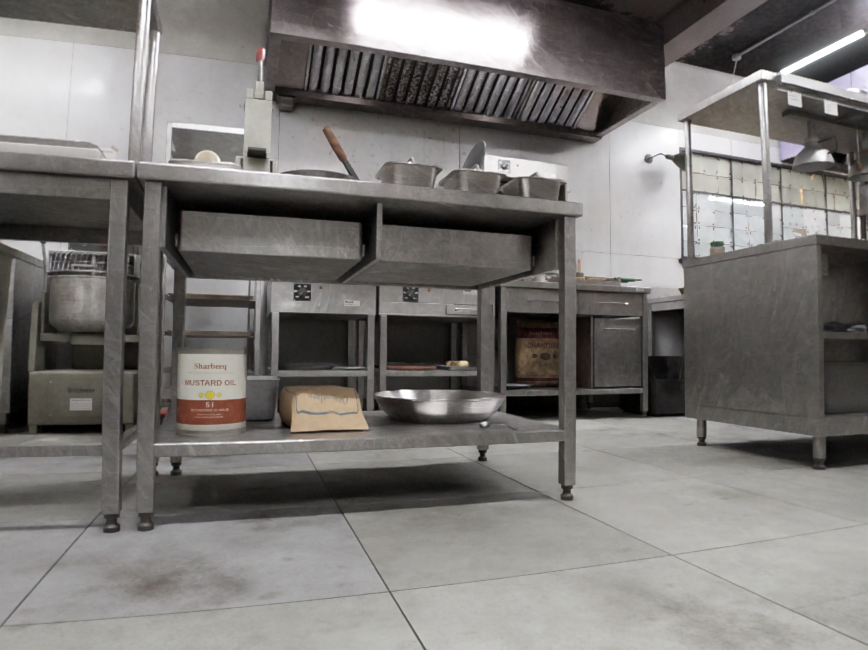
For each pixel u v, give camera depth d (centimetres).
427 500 164.5
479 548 124.0
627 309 377.1
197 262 169.9
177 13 366.0
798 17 413.1
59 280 278.3
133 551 117.5
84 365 319.7
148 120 171.1
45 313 288.7
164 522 138.4
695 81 493.1
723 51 467.7
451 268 179.2
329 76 372.9
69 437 266.0
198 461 216.3
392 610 93.3
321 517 146.1
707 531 134.9
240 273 194.1
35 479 178.8
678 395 386.9
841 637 81.7
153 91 172.2
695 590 100.7
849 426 205.9
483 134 428.9
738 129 280.7
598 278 384.7
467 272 187.9
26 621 84.5
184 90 365.9
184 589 99.4
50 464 202.9
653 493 172.9
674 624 87.9
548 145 445.3
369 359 323.4
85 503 153.0
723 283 246.0
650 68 374.7
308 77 390.4
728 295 243.2
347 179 152.7
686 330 266.9
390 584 104.0
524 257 180.0
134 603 92.9
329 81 376.1
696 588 101.6
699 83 494.4
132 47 357.0
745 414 233.2
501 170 383.4
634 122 471.1
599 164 458.8
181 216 150.2
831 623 86.3
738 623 87.6
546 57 350.9
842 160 531.3
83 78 347.6
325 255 161.3
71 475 186.4
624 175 465.7
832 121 263.4
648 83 373.6
